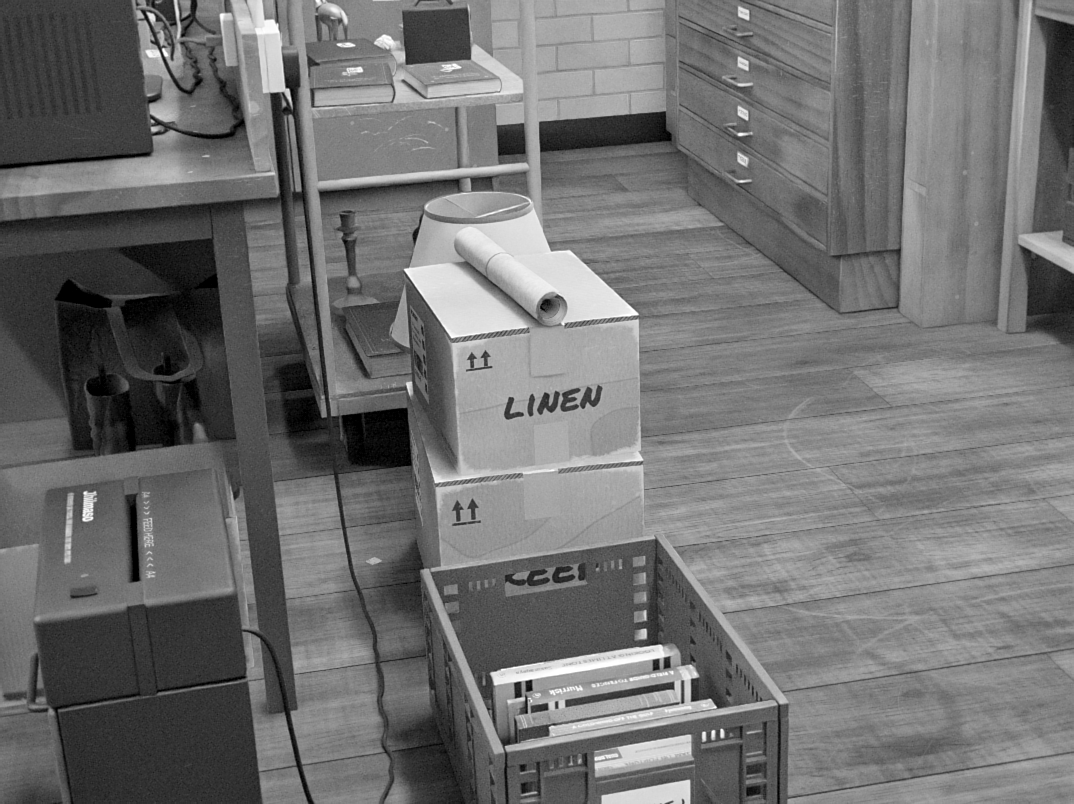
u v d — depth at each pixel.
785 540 2.598
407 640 2.347
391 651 2.319
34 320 3.159
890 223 3.580
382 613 2.425
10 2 1.899
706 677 2.012
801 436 2.994
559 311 2.149
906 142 3.499
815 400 3.159
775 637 2.313
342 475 2.911
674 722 1.738
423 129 4.585
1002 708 2.120
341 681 2.248
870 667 2.227
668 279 3.940
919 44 3.383
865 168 3.522
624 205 4.620
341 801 1.985
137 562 1.821
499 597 2.124
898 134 3.510
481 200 2.688
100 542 1.746
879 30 3.419
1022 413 3.055
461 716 1.911
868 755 2.032
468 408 2.161
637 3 5.206
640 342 3.518
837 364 3.342
